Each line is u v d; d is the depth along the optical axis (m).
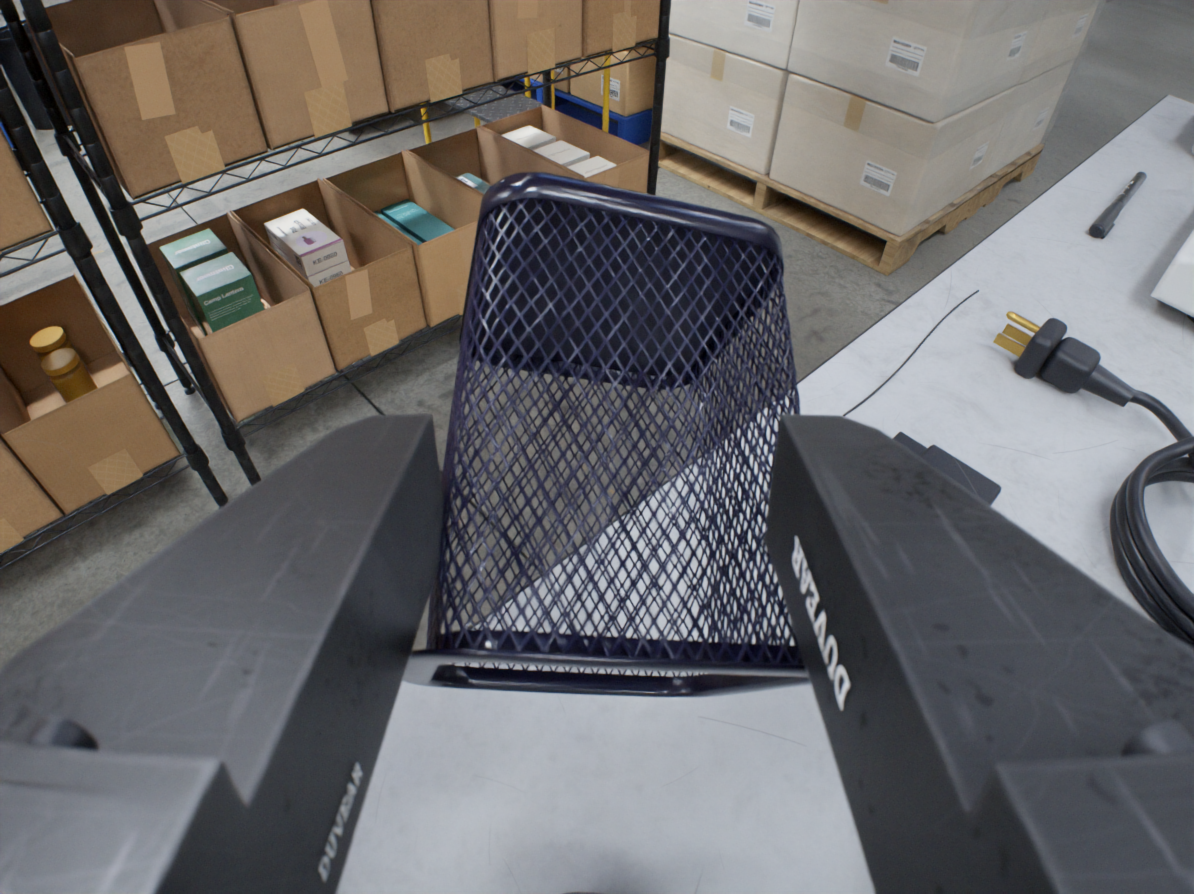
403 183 1.745
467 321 0.133
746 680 0.148
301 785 0.062
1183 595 0.234
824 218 2.244
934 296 0.397
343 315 1.356
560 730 0.222
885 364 0.353
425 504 0.110
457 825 0.201
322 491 0.093
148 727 0.059
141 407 1.151
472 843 0.198
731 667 0.105
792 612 0.105
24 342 1.312
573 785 0.210
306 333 1.316
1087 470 0.304
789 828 0.202
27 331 1.305
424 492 0.109
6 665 0.065
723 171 2.465
